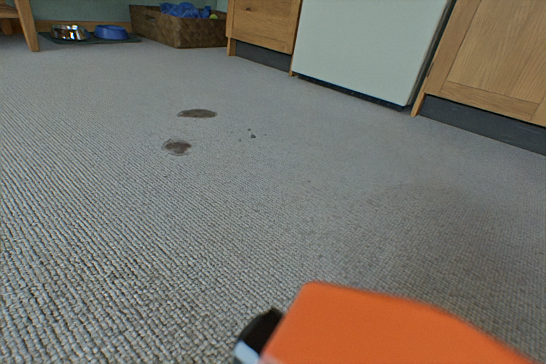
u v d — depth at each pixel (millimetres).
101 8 1800
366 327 94
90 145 690
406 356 80
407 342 82
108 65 1258
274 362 109
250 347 146
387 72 1145
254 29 1530
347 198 638
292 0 1334
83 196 537
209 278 423
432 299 441
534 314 441
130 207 528
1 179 548
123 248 449
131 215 511
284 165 725
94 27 1802
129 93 1008
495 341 78
